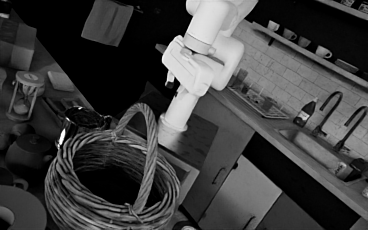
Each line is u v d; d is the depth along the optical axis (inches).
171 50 34.29
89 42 82.05
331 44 85.16
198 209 84.53
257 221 72.58
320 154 79.07
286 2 93.88
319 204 63.50
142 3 84.94
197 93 30.29
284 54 93.46
